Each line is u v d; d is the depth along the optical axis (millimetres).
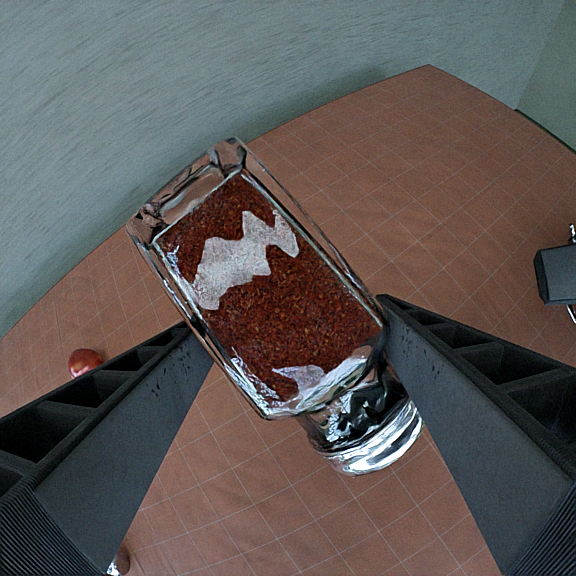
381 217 446
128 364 60
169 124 611
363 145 519
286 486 322
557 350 294
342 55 656
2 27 245
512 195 406
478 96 527
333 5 508
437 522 257
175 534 315
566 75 949
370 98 582
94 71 409
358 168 497
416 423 69
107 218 723
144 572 292
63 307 532
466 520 247
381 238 431
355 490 302
